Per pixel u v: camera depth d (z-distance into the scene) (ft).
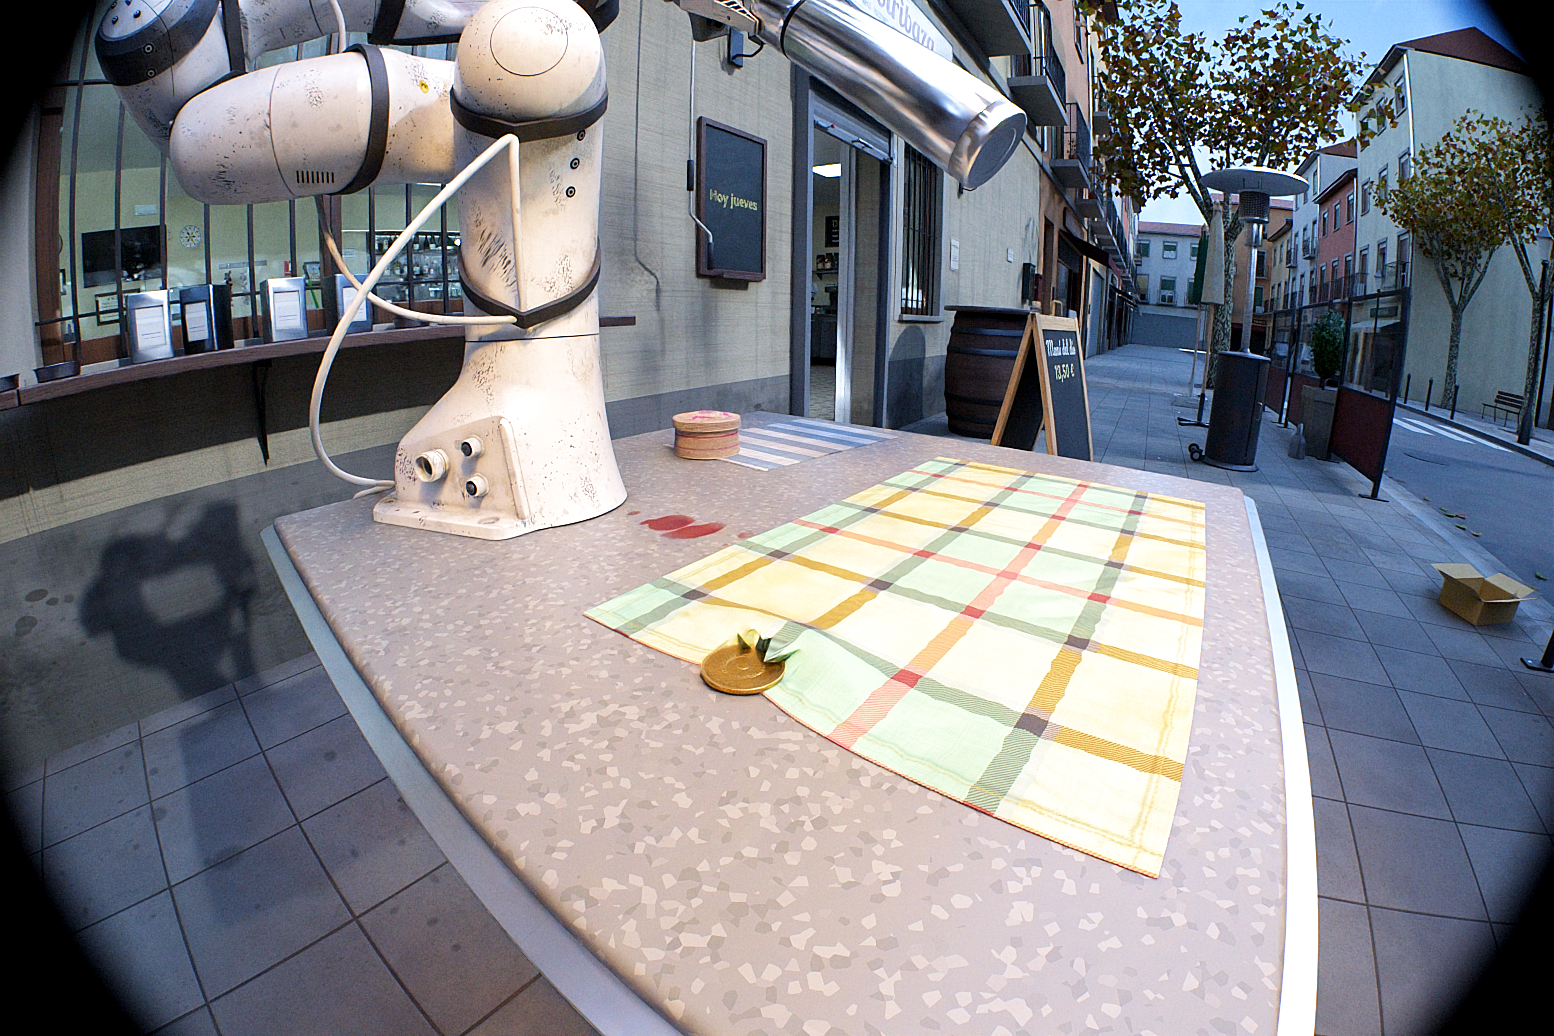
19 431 2.309
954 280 17.775
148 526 3.324
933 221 16.364
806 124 9.559
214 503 3.811
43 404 2.460
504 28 0.933
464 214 1.253
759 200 9.219
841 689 0.809
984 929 0.450
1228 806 0.550
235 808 2.767
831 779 0.655
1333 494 10.287
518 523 1.371
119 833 2.196
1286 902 0.412
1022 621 1.008
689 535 1.402
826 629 0.983
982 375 13.970
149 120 0.884
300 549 1.227
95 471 2.900
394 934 2.280
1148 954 0.396
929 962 0.422
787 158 9.716
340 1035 1.663
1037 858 0.525
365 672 0.803
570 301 1.353
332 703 4.034
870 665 0.866
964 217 17.838
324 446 4.632
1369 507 9.393
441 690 0.774
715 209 8.413
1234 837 0.505
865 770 0.669
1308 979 0.342
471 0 1.502
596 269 1.423
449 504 1.447
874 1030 0.363
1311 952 0.368
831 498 1.701
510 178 1.088
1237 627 0.946
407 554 1.239
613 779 0.641
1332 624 5.236
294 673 4.328
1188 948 0.392
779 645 0.880
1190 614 1.001
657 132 7.241
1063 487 1.830
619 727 0.734
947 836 0.565
